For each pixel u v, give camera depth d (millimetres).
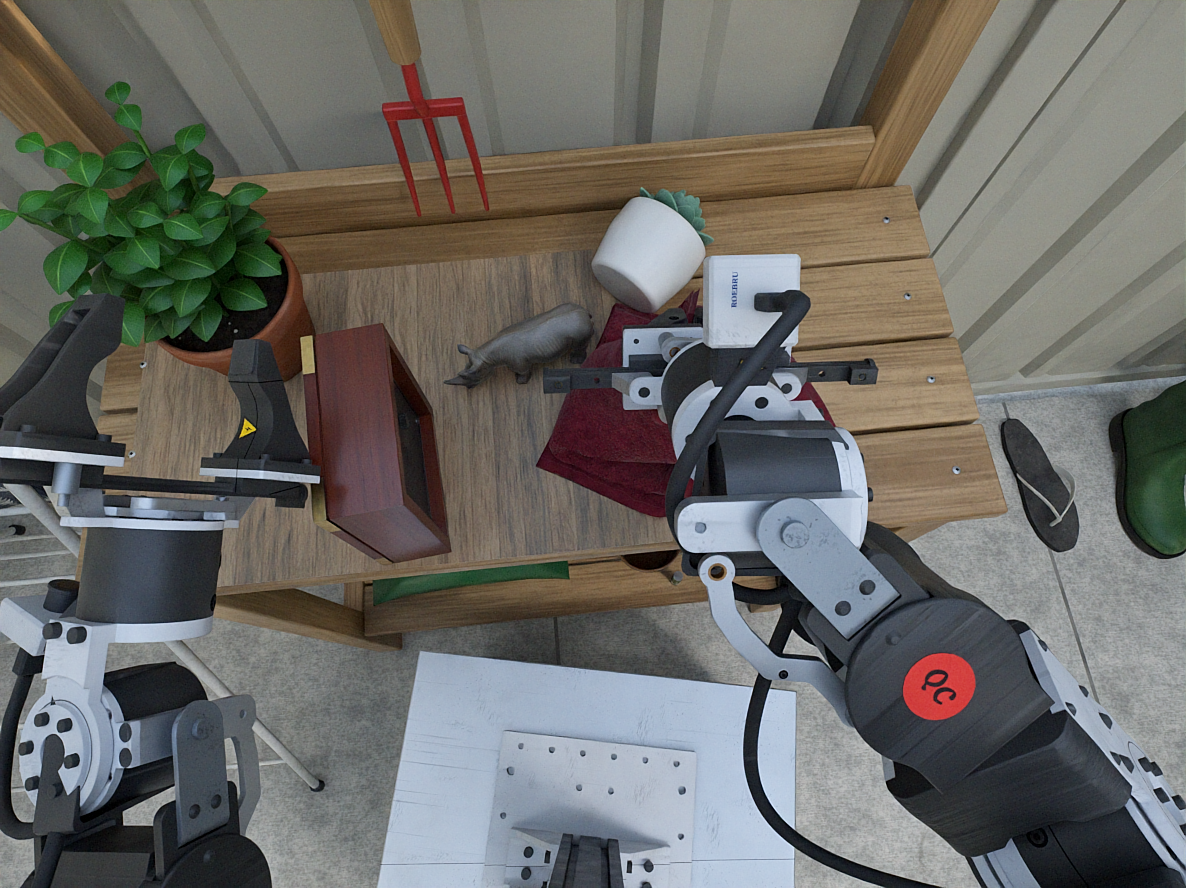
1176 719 1280
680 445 330
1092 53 659
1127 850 292
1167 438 1313
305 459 414
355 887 1192
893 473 601
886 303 656
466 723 839
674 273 596
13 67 491
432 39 576
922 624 254
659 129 694
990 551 1382
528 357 587
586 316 591
